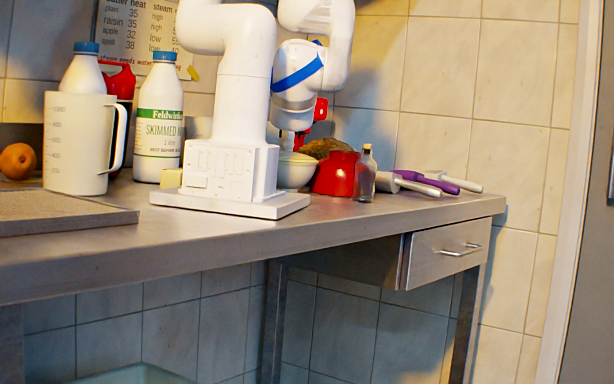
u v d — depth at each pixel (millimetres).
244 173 993
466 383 1710
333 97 1989
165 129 1251
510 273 1738
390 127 1899
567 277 1647
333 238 1038
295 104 1185
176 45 1594
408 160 1875
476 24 1752
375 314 1950
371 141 1932
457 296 1818
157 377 1427
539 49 1668
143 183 1252
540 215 1692
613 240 1595
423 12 1828
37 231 718
